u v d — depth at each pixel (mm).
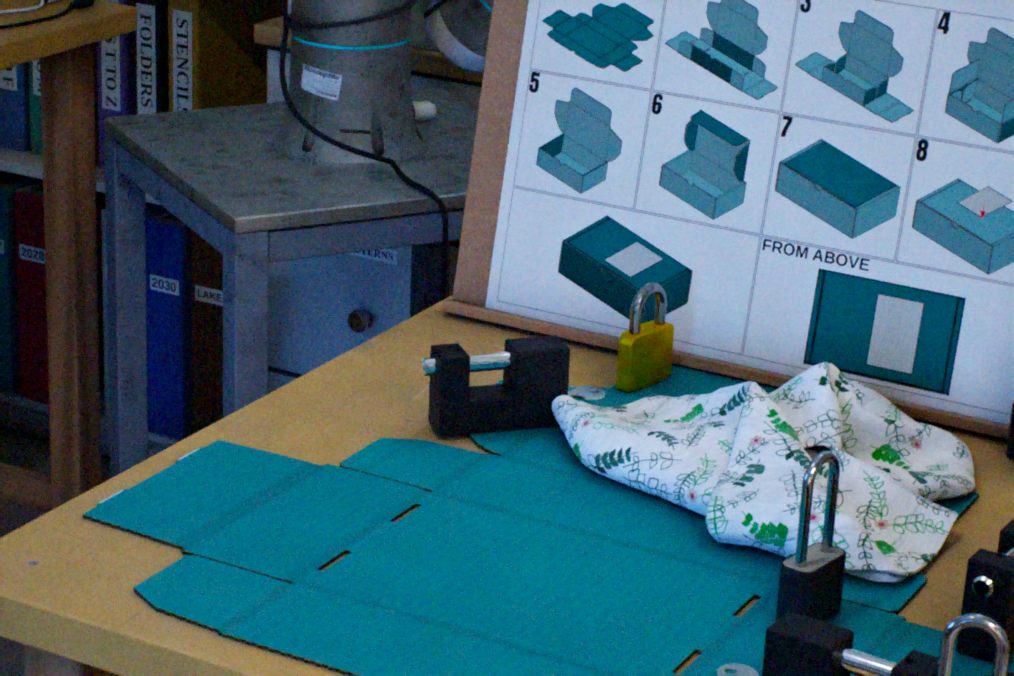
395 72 2453
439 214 2376
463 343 1775
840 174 1681
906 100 1655
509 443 1592
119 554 1417
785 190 1701
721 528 1444
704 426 1545
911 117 1654
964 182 1641
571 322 1788
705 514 1486
